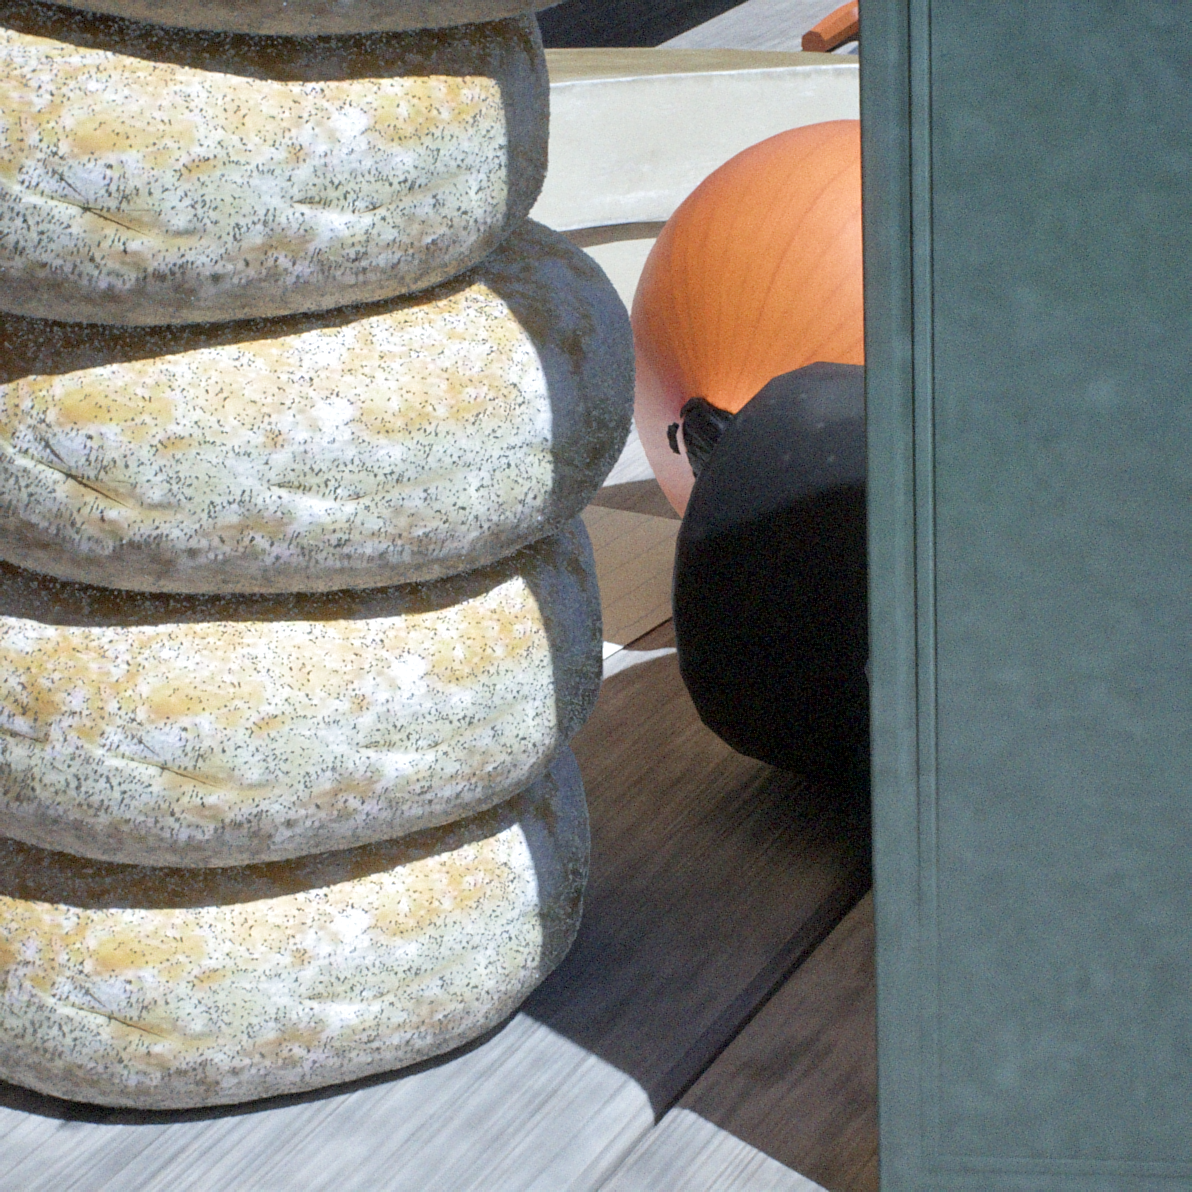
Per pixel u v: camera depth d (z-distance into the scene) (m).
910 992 0.374
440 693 0.397
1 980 0.408
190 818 0.391
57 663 0.391
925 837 0.367
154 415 0.377
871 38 0.336
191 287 0.371
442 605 0.401
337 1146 0.406
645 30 1.235
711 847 0.479
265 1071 0.408
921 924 0.371
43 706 0.391
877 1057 0.377
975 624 0.357
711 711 0.481
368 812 0.398
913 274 0.344
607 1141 0.407
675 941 0.452
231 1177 0.401
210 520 0.380
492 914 0.416
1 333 0.386
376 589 0.400
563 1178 0.399
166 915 0.402
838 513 0.458
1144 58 0.334
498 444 0.389
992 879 0.368
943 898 0.369
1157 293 0.342
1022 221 0.341
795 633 0.460
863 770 0.469
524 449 0.392
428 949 0.411
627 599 0.568
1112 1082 0.375
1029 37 0.334
